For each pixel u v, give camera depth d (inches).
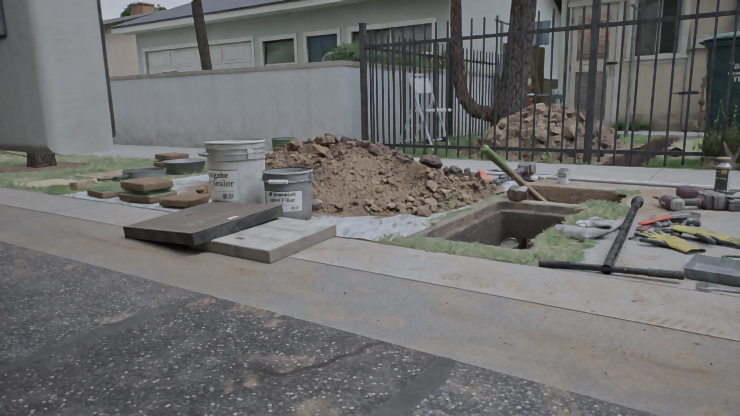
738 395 39.66
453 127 314.98
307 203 99.53
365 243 81.38
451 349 47.39
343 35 496.09
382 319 54.34
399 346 48.10
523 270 67.17
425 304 58.41
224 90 262.84
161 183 122.29
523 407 38.25
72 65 18.44
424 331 51.29
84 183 144.10
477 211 106.18
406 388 41.00
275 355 46.85
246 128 259.05
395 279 66.20
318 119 233.96
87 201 122.97
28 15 17.47
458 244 79.02
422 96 280.94
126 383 42.71
